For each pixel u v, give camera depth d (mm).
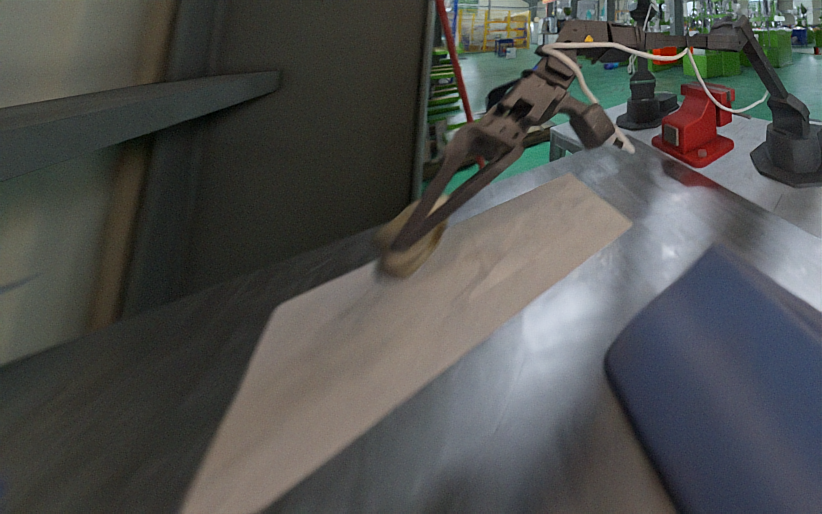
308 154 807
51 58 467
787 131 634
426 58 927
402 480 155
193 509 147
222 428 177
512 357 211
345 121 862
